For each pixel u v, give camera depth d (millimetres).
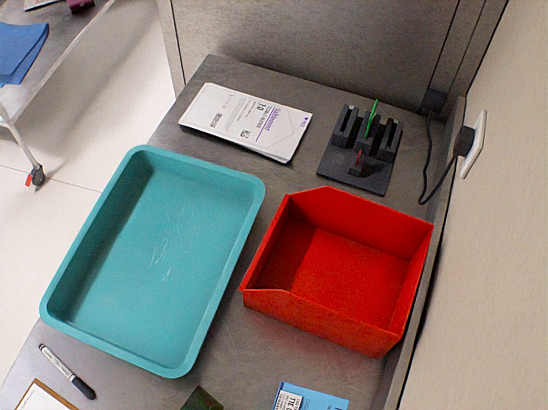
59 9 2055
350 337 687
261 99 996
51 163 2097
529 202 390
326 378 713
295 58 1034
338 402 615
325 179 906
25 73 1820
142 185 892
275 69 1087
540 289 308
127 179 870
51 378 703
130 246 825
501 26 736
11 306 1733
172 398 695
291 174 912
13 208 1970
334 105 1006
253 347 739
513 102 540
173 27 1090
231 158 931
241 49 1073
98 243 822
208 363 725
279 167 920
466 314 471
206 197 878
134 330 746
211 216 857
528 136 445
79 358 723
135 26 2613
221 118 962
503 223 449
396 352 673
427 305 682
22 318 1709
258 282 793
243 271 808
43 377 703
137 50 2498
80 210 1966
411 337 656
